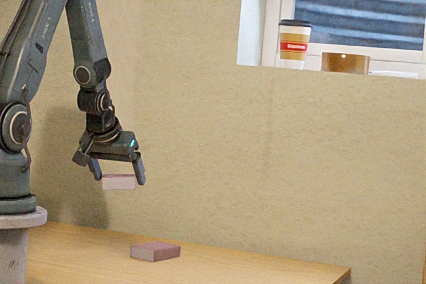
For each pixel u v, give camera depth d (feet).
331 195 7.309
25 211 4.986
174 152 7.777
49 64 8.168
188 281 6.246
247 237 7.580
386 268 7.179
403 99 7.068
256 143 7.512
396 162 7.111
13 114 4.937
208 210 7.692
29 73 5.081
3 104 4.946
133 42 7.864
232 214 7.617
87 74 5.695
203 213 7.709
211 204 7.679
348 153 7.243
